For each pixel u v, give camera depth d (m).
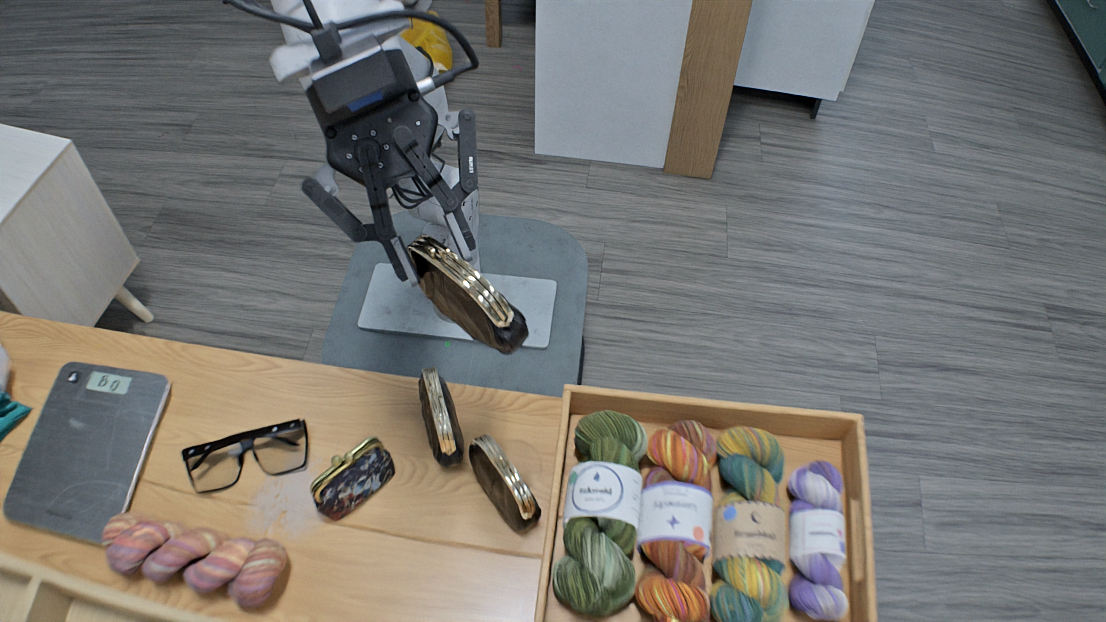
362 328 1.365
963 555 1.420
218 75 2.289
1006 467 1.535
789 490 0.778
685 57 1.717
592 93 1.870
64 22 2.537
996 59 2.460
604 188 1.997
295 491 0.791
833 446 0.825
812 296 1.804
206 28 2.454
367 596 0.728
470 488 0.800
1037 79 2.408
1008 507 1.479
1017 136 2.204
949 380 1.668
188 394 0.856
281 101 2.203
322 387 0.867
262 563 0.684
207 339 1.704
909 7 2.623
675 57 1.743
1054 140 2.207
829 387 1.657
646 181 2.015
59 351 0.885
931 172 2.079
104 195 1.979
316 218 1.925
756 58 2.041
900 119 2.214
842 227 1.938
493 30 2.302
